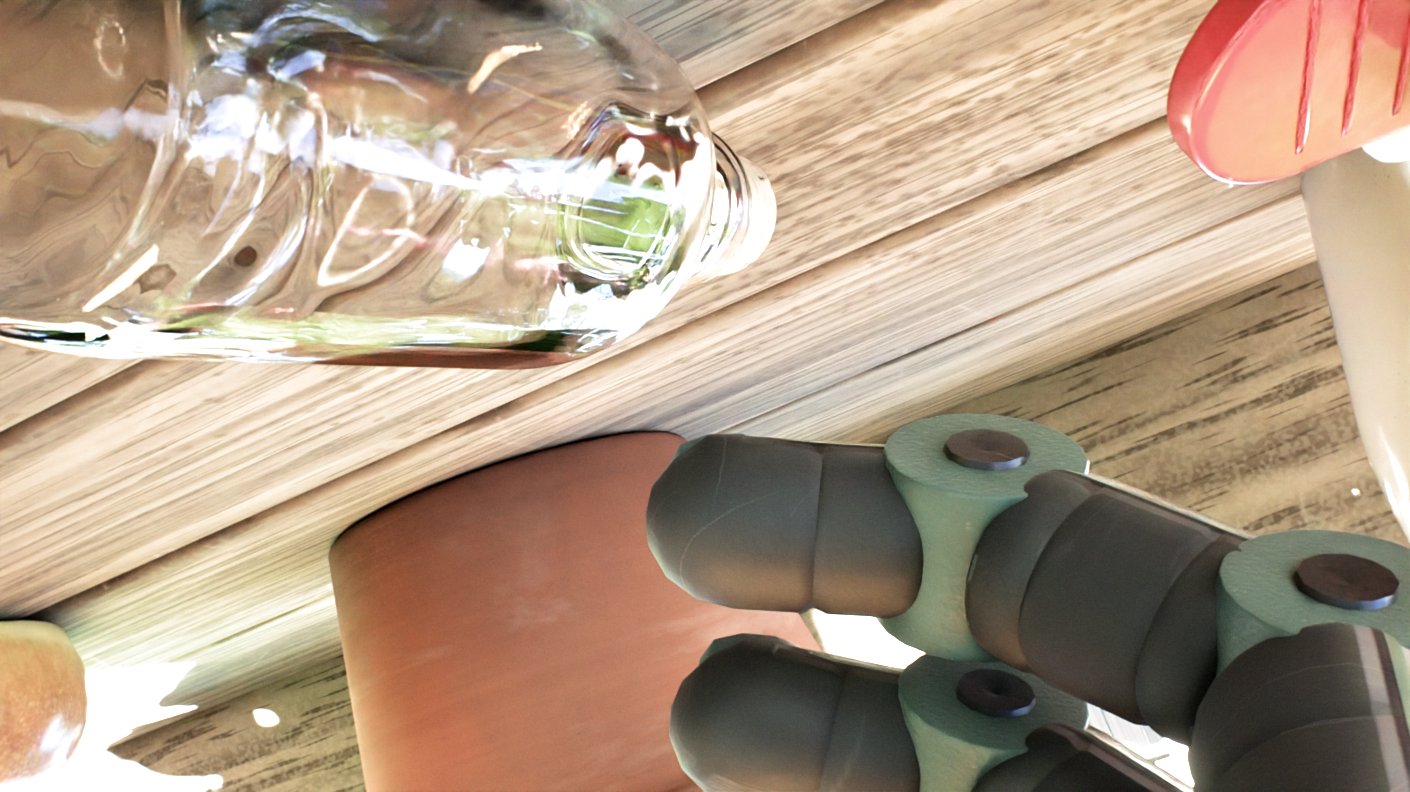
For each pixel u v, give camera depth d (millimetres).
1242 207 410
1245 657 96
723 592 116
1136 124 318
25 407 263
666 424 427
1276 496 516
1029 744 114
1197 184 374
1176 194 377
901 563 113
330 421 328
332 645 584
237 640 515
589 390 370
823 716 117
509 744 381
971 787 115
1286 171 226
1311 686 90
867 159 287
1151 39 276
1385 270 353
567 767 377
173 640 480
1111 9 257
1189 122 210
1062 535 108
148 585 405
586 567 394
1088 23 260
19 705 380
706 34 218
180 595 428
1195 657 101
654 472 414
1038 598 108
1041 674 110
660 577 398
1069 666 107
